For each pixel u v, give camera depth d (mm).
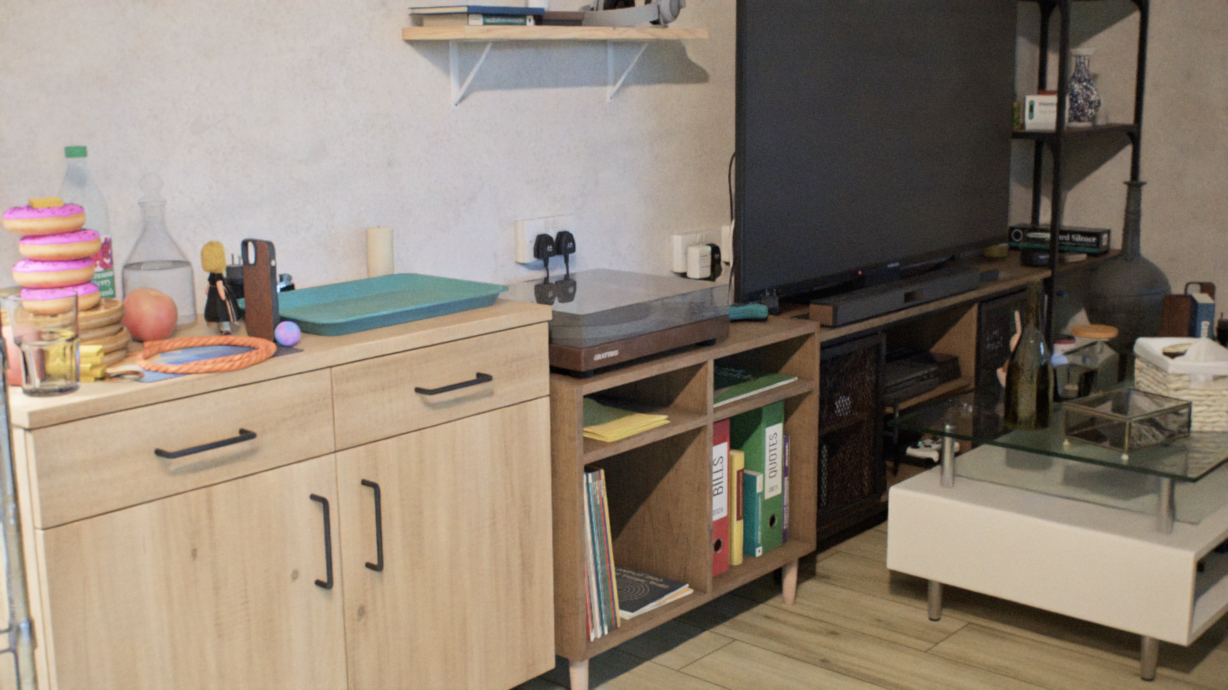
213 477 1883
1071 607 2669
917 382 3523
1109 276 3379
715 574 2822
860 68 3325
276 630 1994
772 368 2995
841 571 3219
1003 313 3796
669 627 2914
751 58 2995
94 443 1745
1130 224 3378
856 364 3374
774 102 3078
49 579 1722
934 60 3584
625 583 2756
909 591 3094
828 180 3280
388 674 2166
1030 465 3040
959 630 2882
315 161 2454
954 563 2823
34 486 1700
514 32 2542
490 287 2367
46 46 2065
